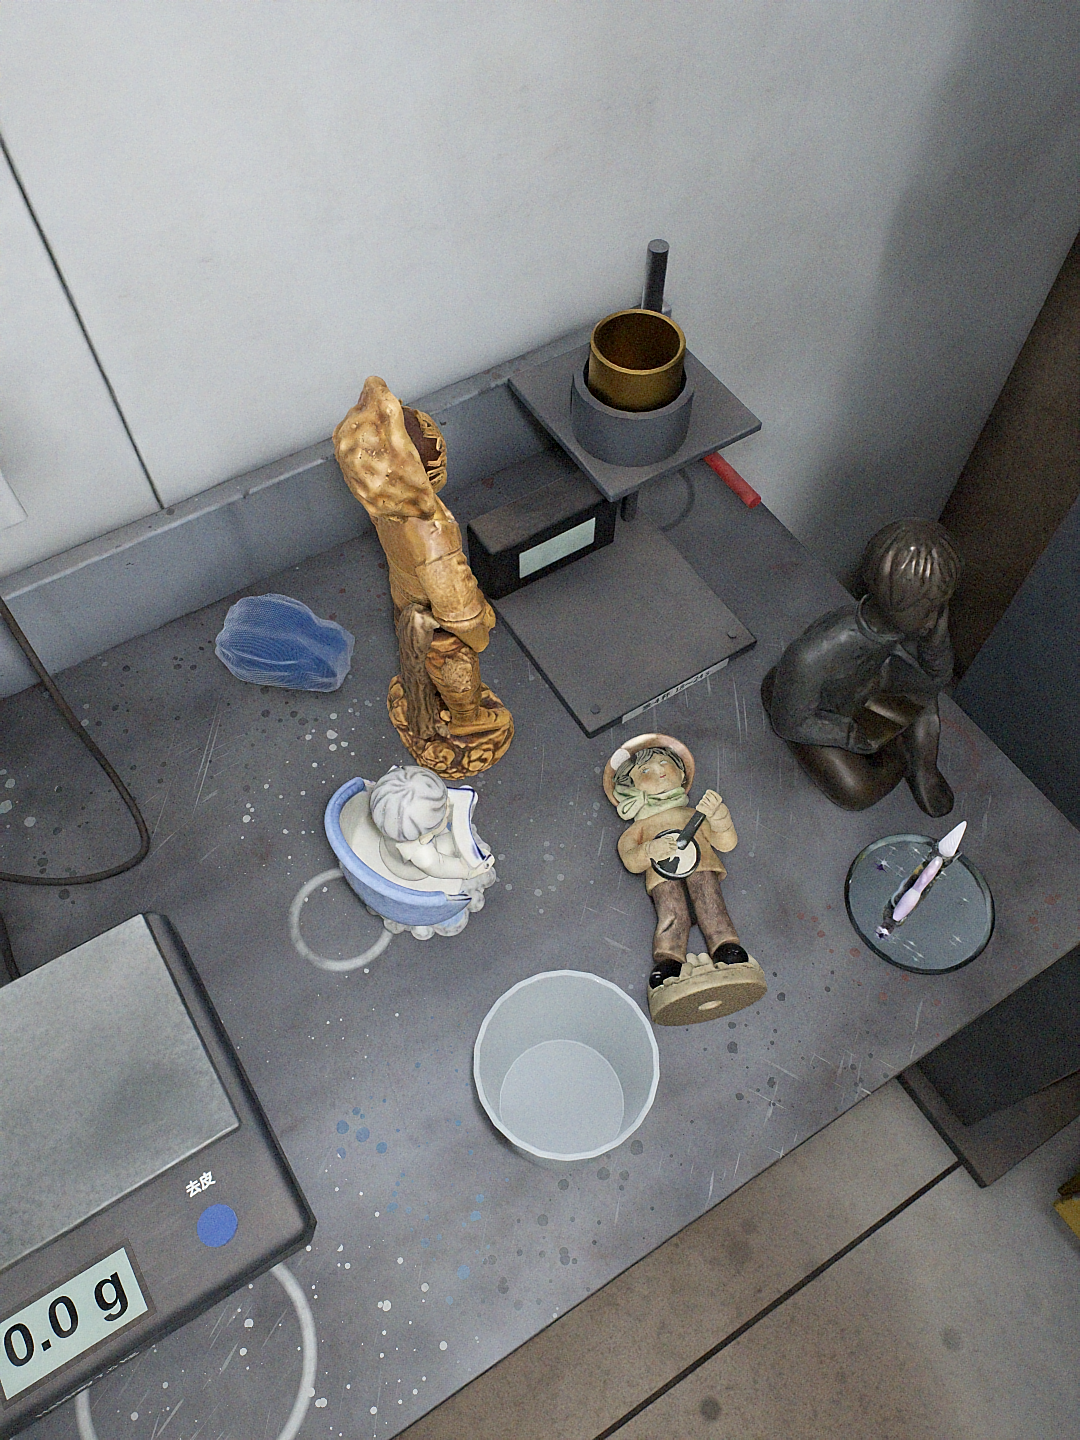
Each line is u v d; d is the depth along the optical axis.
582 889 0.756
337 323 0.769
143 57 0.571
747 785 0.798
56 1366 0.571
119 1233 0.604
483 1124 0.677
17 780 0.799
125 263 0.650
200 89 0.598
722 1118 0.679
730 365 1.067
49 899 0.752
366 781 0.719
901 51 0.871
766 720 0.826
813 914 0.747
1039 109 1.028
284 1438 0.594
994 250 1.174
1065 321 1.340
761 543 0.914
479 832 0.778
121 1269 0.594
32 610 0.781
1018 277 1.246
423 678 0.731
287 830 0.779
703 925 0.695
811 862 0.767
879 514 1.535
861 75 0.867
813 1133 0.675
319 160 0.668
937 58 0.900
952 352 1.295
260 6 0.583
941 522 1.704
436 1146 0.670
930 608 0.650
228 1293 0.610
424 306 0.800
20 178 0.585
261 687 0.840
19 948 0.734
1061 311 1.339
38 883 0.753
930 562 0.631
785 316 1.056
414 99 0.672
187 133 0.613
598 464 0.679
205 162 0.631
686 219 0.881
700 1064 0.696
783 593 0.887
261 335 0.742
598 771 0.803
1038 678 0.926
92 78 0.565
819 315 1.086
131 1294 0.588
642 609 0.864
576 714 0.815
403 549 0.616
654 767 0.741
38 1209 0.602
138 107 0.588
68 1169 0.612
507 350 0.882
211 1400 0.603
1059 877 0.761
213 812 0.786
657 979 0.672
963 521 1.660
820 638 0.702
